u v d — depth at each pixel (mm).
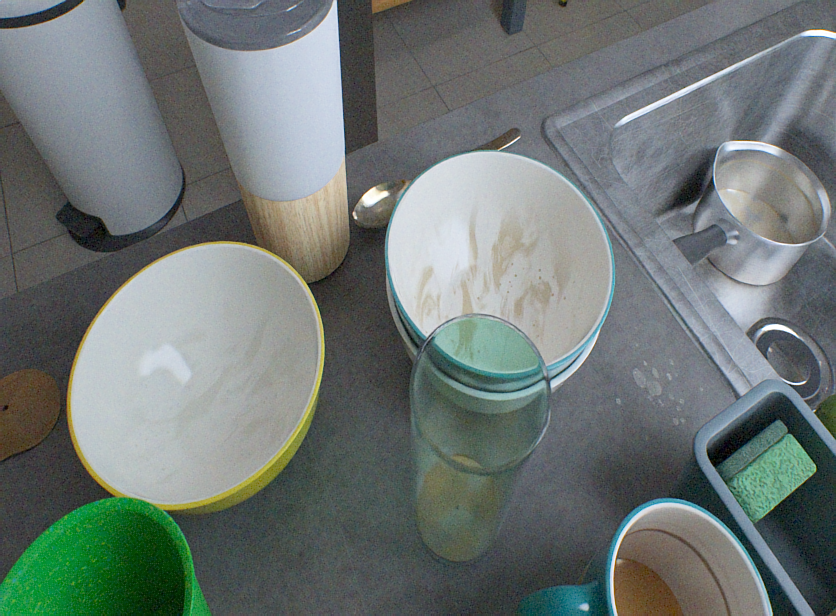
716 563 290
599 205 498
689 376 426
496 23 2160
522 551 360
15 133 1763
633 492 381
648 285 464
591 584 274
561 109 561
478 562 355
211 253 378
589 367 425
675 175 683
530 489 379
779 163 705
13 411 376
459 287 413
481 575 352
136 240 1582
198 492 344
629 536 309
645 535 312
